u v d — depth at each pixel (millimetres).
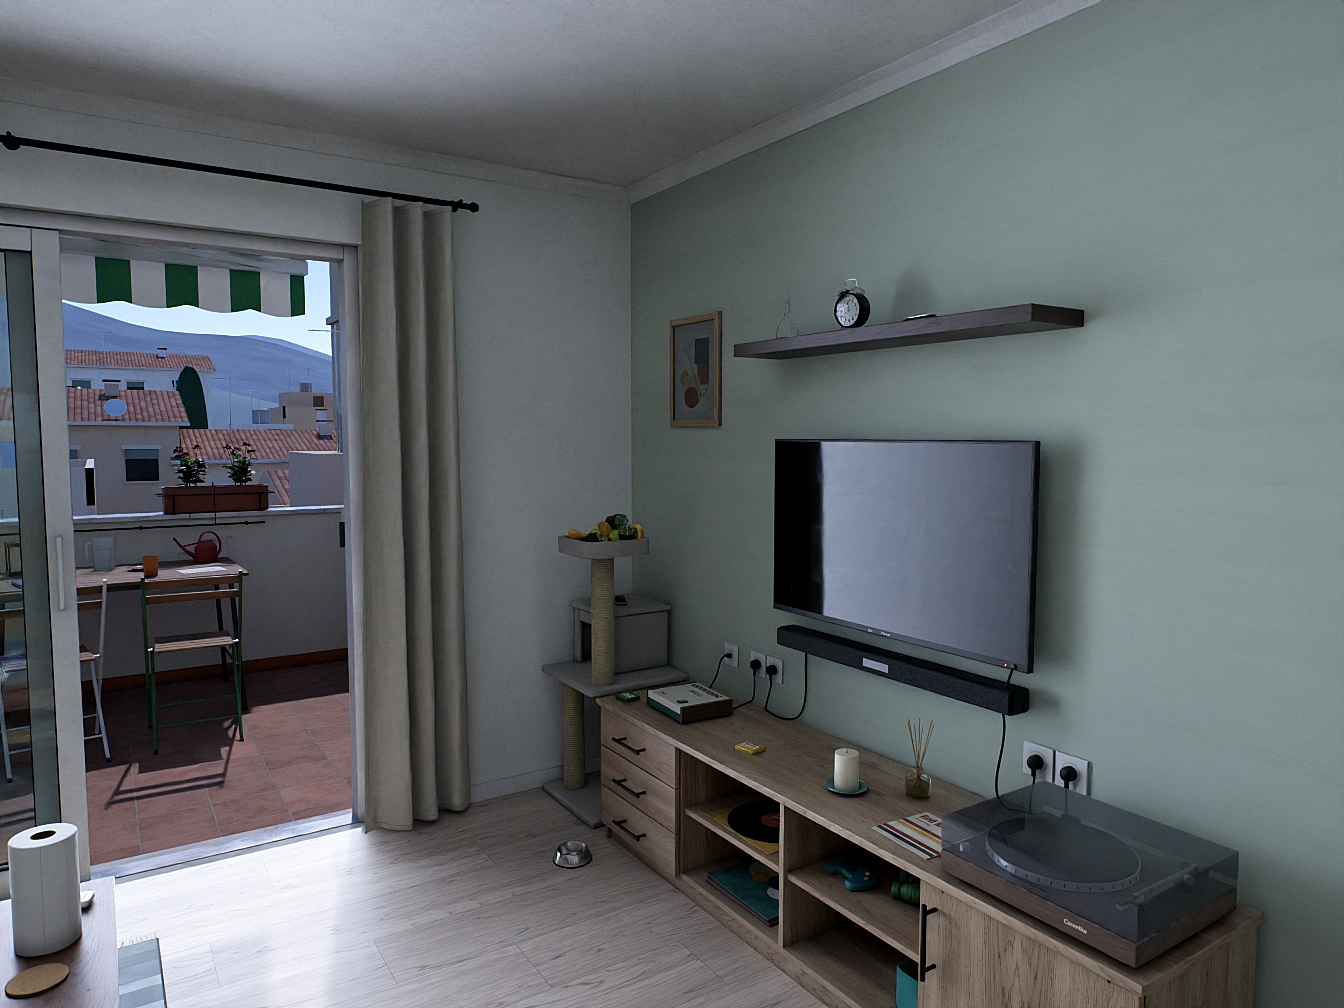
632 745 3012
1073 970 1651
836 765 2356
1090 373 2064
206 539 5288
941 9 2155
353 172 3153
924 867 1948
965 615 2295
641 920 2685
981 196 2295
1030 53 2161
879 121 2578
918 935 2093
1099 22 2012
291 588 5566
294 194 3052
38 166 2662
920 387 2490
